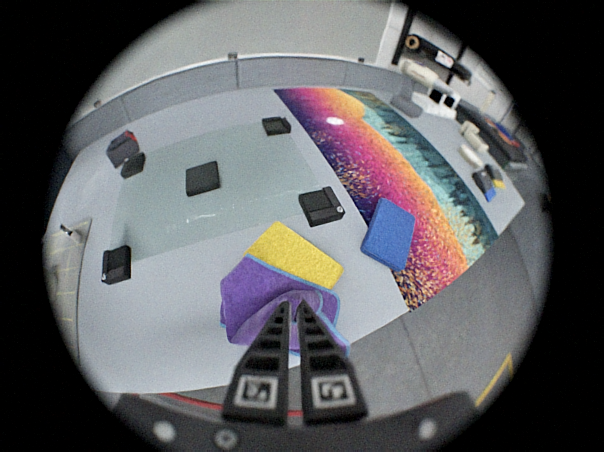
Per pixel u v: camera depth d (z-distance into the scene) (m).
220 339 0.204
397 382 0.893
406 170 0.384
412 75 0.445
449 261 0.285
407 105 0.534
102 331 0.170
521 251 1.539
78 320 0.162
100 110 0.314
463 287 1.235
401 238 0.273
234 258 0.255
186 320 0.208
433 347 1.002
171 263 0.240
